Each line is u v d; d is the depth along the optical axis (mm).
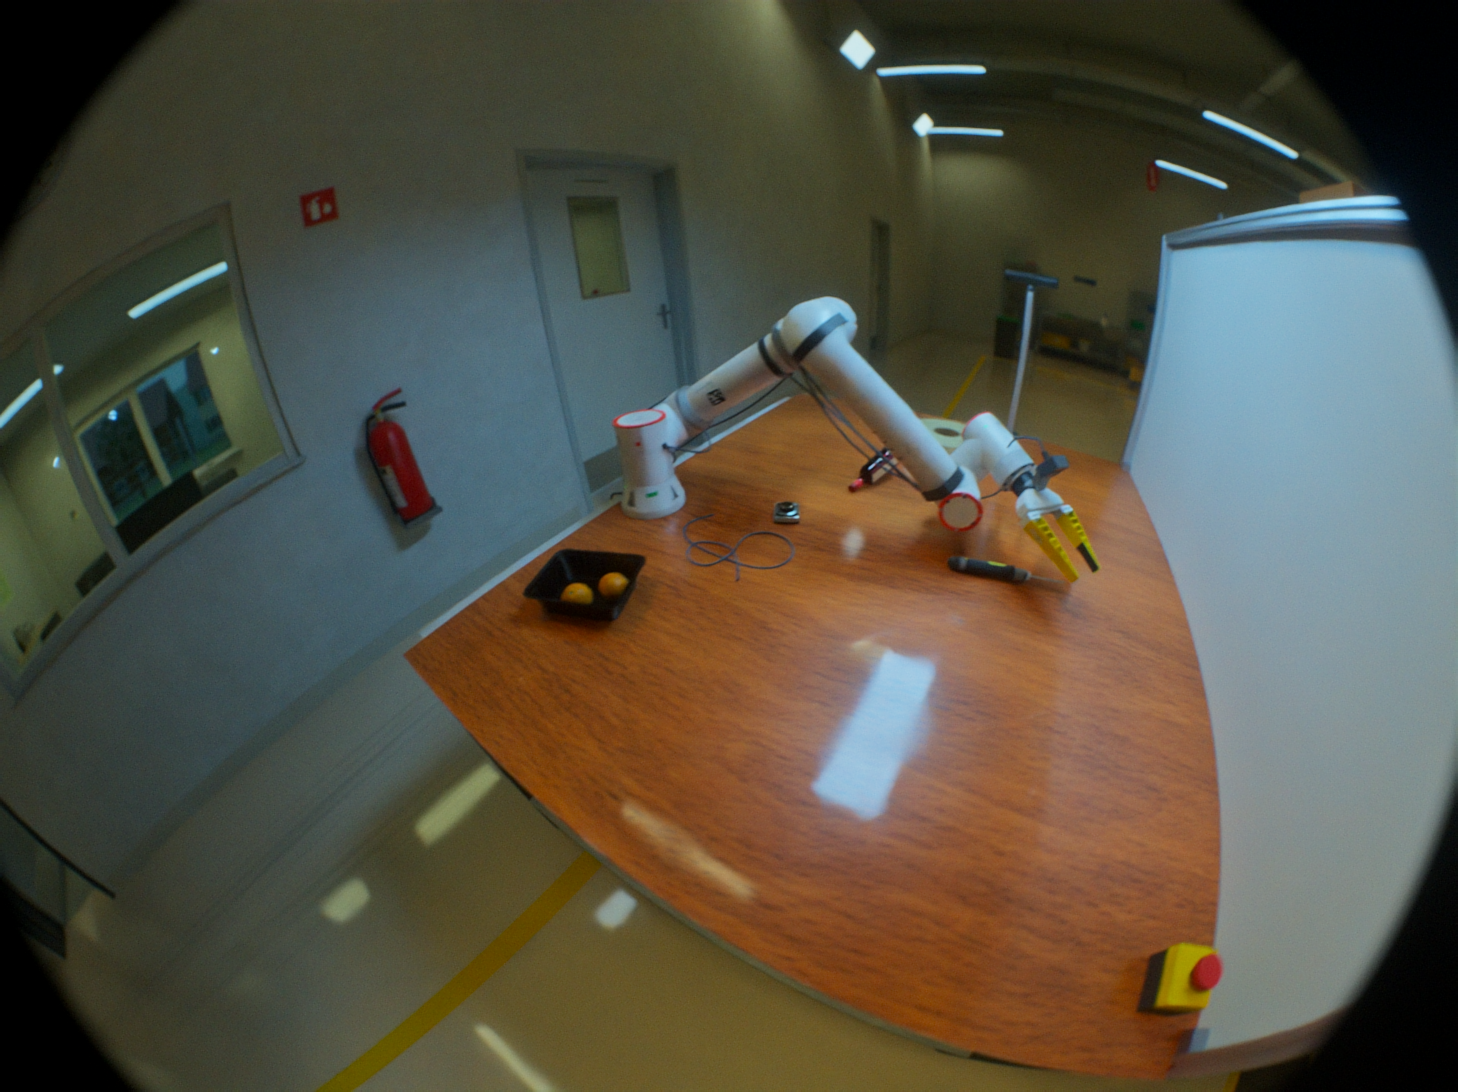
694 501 1022
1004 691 526
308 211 877
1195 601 531
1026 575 674
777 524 913
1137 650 527
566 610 723
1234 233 292
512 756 521
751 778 482
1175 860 268
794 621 684
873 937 319
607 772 501
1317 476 210
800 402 1594
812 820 432
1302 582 237
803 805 447
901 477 790
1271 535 319
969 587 702
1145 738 409
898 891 353
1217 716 371
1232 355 416
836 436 1289
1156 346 801
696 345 2894
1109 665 519
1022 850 353
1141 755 392
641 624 708
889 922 328
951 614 657
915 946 303
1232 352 415
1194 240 462
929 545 810
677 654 650
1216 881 218
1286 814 158
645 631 695
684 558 844
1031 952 262
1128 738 418
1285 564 279
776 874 388
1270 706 255
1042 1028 193
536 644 688
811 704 557
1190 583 564
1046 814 377
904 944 307
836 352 641
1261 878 149
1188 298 573
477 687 620
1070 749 433
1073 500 909
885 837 403
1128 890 270
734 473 1126
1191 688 440
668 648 662
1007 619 631
